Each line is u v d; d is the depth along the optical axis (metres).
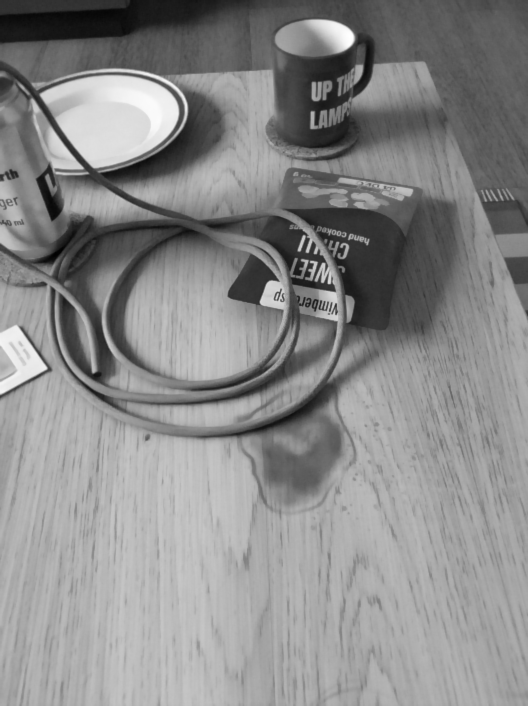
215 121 0.700
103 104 0.721
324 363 0.487
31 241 0.533
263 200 0.612
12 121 0.459
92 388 0.475
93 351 0.493
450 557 0.391
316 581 0.385
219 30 1.750
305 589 0.382
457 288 0.531
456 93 1.508
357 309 0.492
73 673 0.358
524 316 0.510
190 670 0.357
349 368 0.484
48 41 1.745
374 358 0.489
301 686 0.350
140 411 0.466
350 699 0.345
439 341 0.497
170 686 0.352
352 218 0.534
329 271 0.503
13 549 0.404
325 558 0.393
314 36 0.636
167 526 0.410
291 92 0.608
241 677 0.353
